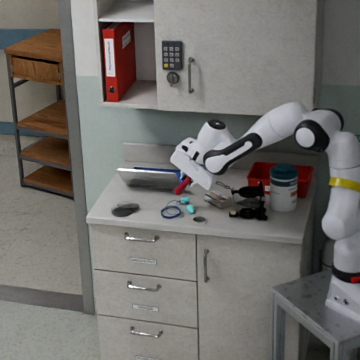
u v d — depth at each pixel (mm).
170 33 3457
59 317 4581
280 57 3336
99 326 3886
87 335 4413
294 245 3380
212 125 3293
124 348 3885
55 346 4354
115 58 3621
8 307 4711
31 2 6038
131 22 3794
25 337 4447
